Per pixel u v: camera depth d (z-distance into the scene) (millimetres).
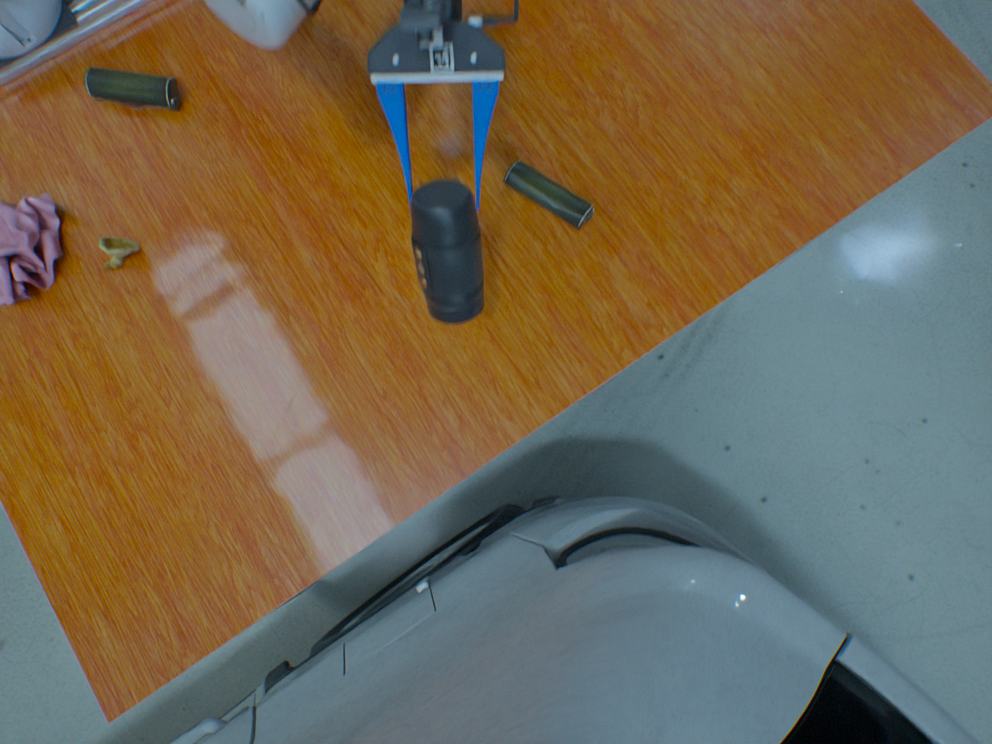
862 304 1911
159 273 1016
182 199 1041
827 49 1073
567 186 1032
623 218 1019
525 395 964
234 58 1093
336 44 1095
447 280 662
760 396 1861
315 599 1772
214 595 915
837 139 1039
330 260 1014
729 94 1060
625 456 1833
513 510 1405
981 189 1978
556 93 1067
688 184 1028
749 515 1793
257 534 931
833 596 1745
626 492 1813
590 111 1059
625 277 998
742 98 1058
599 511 969
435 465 945
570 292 995
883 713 722
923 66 1063
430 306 712
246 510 938
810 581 1754
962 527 1775
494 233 1018
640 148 1043
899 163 1028
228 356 986
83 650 903
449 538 1797
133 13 1116
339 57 1089
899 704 727
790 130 1044
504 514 1370
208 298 1006
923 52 1068
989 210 1963
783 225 1011
